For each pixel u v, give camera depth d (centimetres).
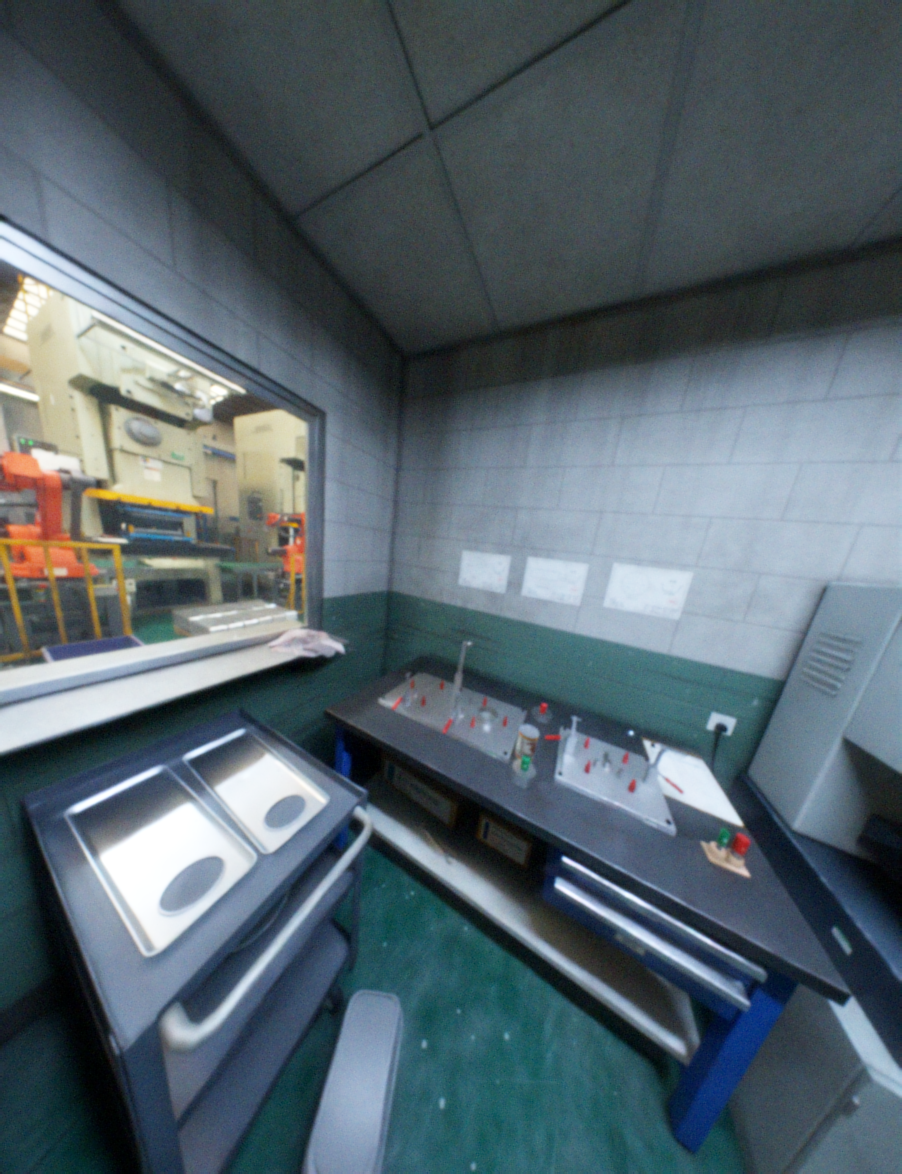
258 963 41.2
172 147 66.0
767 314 88.0
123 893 48.3
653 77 55.7
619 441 110.5
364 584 156.1
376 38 55.6
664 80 55.9
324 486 121.5
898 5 46.1
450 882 101.0
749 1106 69.4
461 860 108.6
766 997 56.5
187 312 73.6
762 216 74.2
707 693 108.8
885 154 61.4
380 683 131.6
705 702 109.5
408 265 99.6
